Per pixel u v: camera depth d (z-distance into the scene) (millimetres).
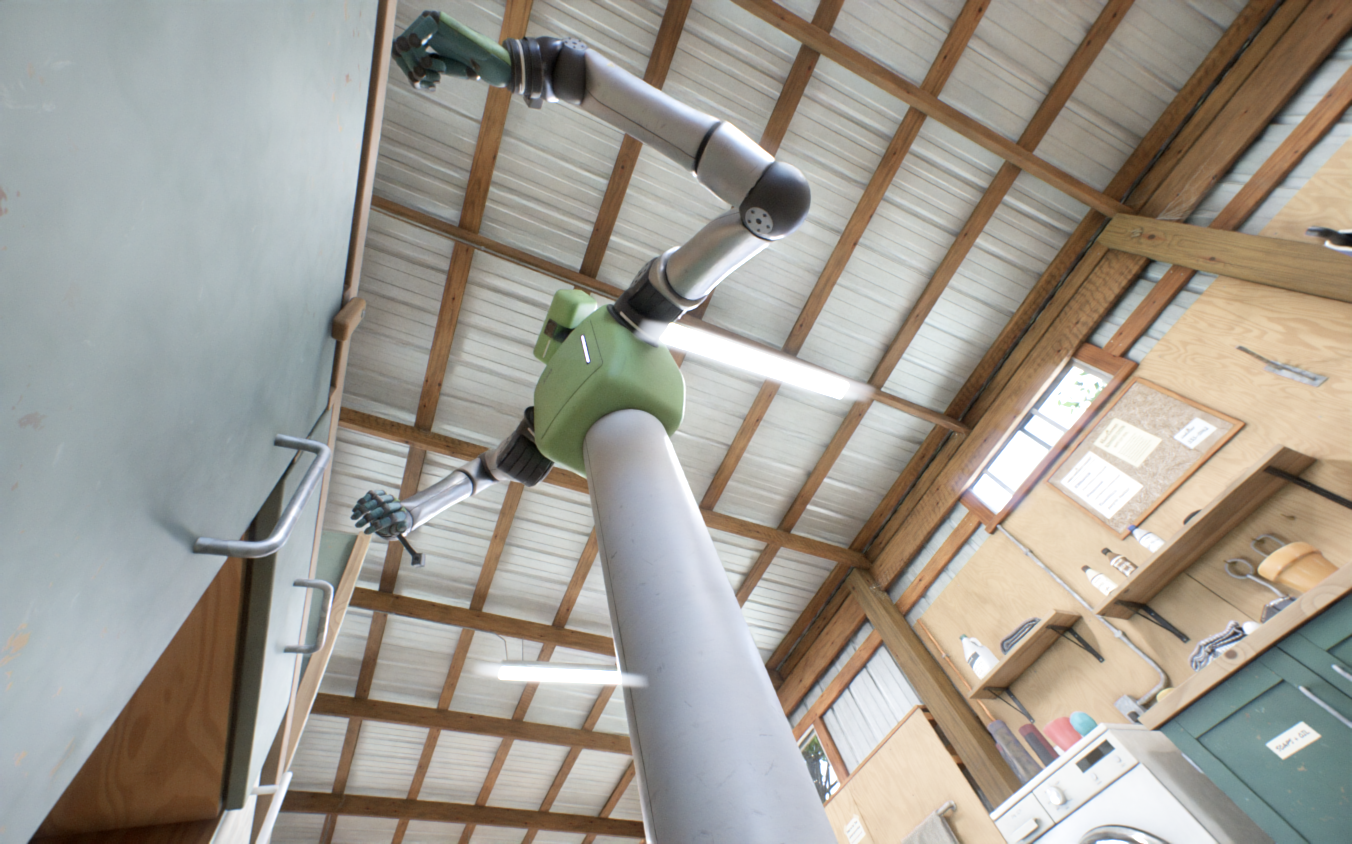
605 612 3856
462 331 2760
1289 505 1996
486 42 642
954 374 3202
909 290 2901
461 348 2807
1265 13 2413
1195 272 2432
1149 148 2630
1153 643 2238
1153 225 2471
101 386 203
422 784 4644
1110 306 2666
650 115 676
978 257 2848
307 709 1284
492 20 2161
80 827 639
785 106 2375
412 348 2785
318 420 564
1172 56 2488
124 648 273
